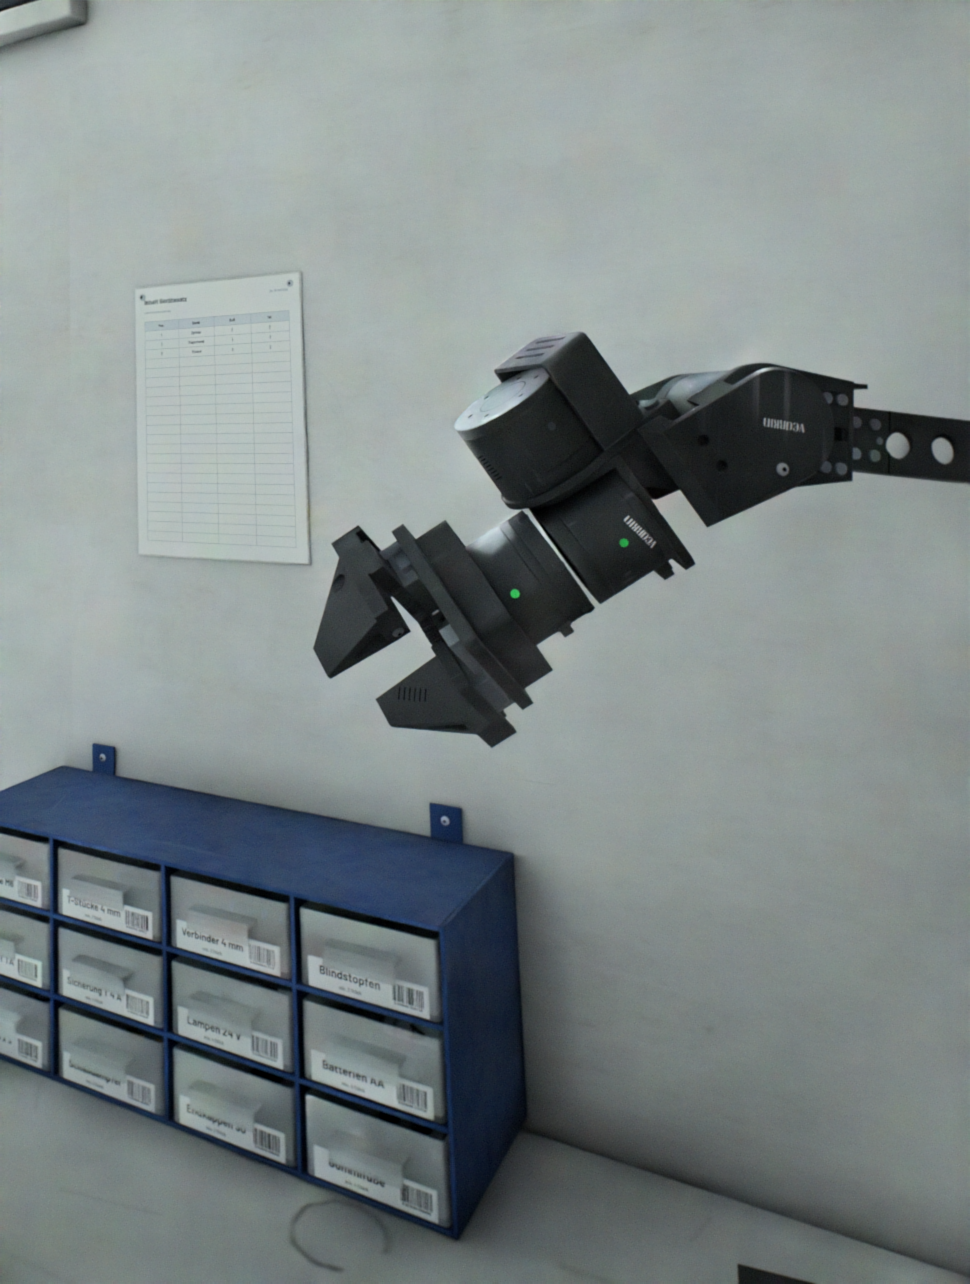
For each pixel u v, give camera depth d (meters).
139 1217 0.825
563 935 0.935
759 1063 0.849
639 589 0.928
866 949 0.819
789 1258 0.773
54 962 1.013
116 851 0.985
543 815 0.953
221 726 1.133
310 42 1.151
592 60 0.990
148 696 1.184
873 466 0.560
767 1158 0.841
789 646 0.864
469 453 1.018
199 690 1.151
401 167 1.082
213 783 1.131
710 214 0.925
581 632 0.950
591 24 0.994
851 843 0.830
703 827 0.885
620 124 0.972
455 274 1.041
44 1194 0.852
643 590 0.926
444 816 0.994
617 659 0.932
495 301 1.018
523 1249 0.786
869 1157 0.806
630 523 0.519
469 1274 0.764
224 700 1.133
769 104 0.908
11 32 1.345
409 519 1.043
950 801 0.800
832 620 0.850
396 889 0.890
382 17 1.108
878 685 0.830
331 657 0.522
